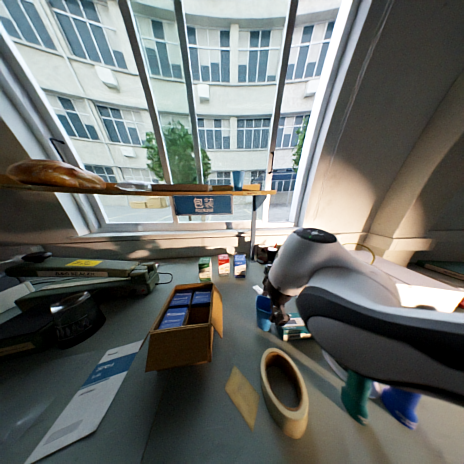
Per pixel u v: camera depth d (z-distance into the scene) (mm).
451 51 739
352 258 232
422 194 812
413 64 736
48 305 534
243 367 383
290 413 295
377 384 379
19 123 754
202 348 338
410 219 858
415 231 886
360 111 768
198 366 387
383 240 912
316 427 318
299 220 1004
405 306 600
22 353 462
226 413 324
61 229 880
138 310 559
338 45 739
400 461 308
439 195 820
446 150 754
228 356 403
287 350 419
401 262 958
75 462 308
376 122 790
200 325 347
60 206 837
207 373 374
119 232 958
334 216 954
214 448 296
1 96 731
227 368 381
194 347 337
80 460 309
